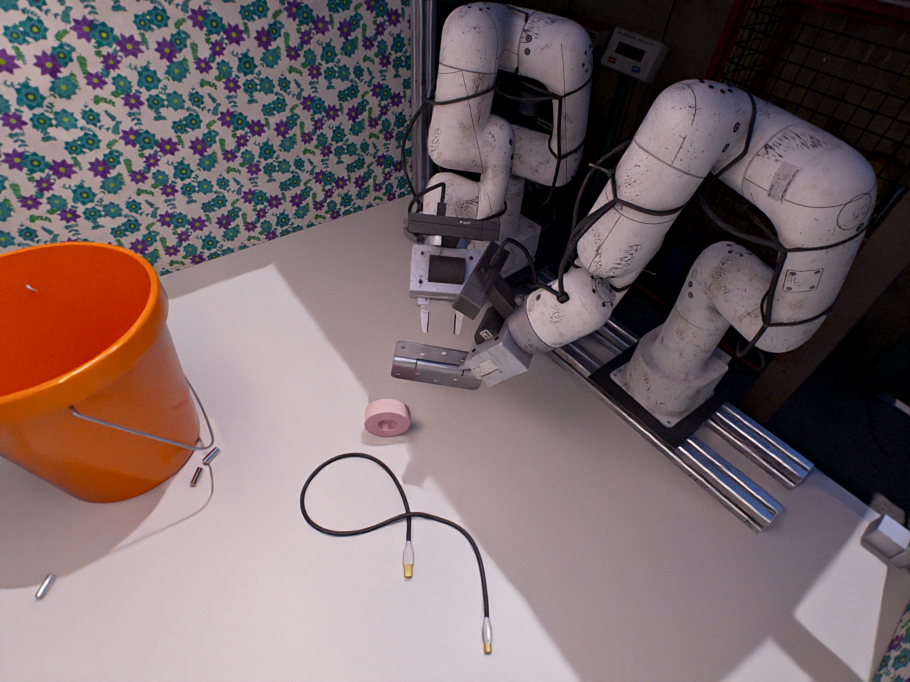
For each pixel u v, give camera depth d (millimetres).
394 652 550
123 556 598
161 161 848
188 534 623
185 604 567
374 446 736
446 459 731
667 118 416
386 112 1080
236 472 689
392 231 1145
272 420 754
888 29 1558
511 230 941
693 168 428
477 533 655
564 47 610
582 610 597
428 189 642
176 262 974
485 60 597
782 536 685
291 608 573
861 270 692
